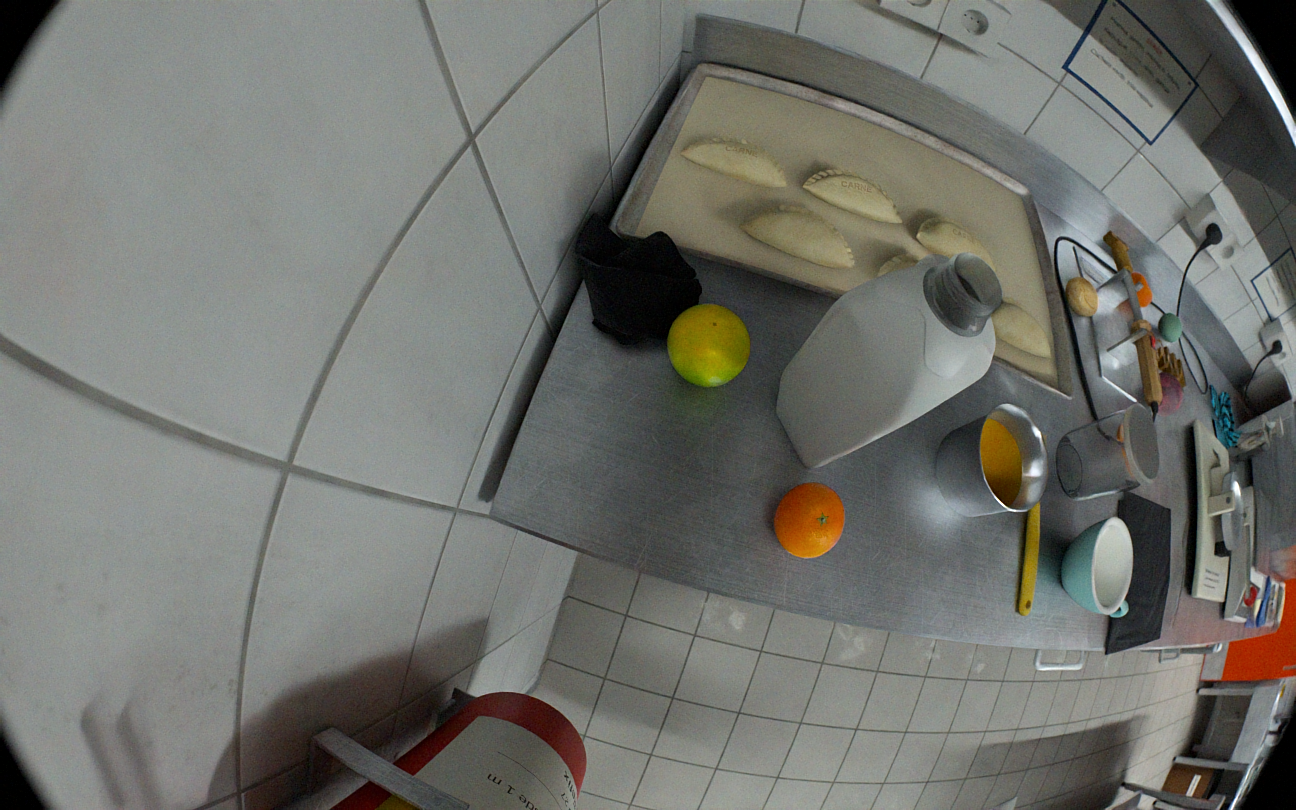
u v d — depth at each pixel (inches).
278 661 5.92
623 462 14.81
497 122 8.80
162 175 2.33
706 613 44.70
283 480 5.96
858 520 14.08
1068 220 18.93
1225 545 9.47
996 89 14.94
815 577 13.55
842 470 14.62
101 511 2.32
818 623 43.94
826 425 11.81
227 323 4.17
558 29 9.08
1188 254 12.91
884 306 7.96
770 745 39.59
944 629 12.69
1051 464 14.40
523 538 22.35
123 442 2.70
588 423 15.22
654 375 15.72
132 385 2.76
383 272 7.26
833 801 36.41
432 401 10.52
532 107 9.93
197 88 2.18
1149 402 12.54
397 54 5.01
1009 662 40.21
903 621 12.91
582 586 45.72
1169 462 13.97
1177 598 11.18
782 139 19.54
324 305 6.03
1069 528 13.46
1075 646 11.69
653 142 19.49
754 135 19.59
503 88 8.34
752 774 38.45
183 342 3.48
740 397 15.45
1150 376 12.49
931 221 17.14
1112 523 10.96
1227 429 13.30
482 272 10.98
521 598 25.19
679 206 17.95
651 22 15.01
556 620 41.75
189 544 3.92
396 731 11.37
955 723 38.35
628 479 14.64
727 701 41.54
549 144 11.76
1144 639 10.80
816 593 13.38
